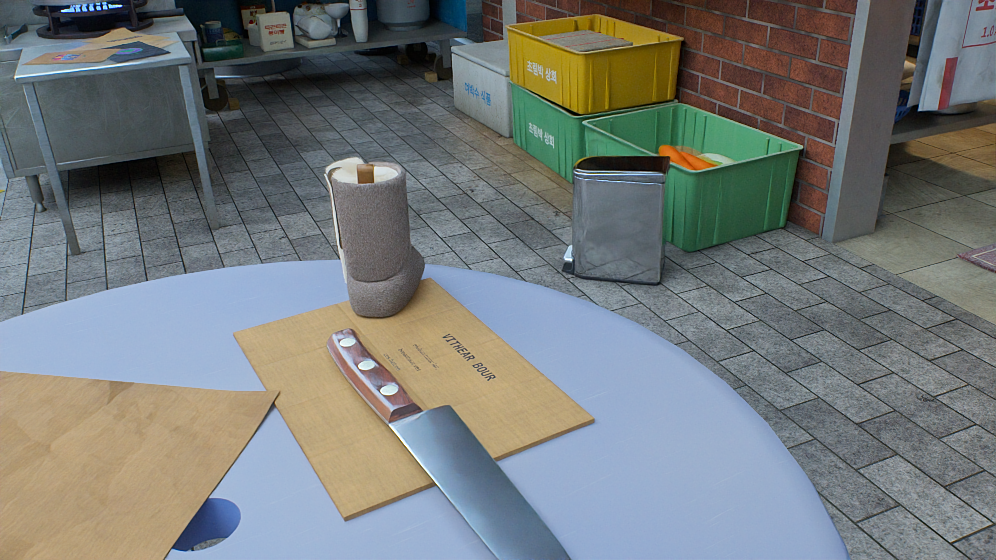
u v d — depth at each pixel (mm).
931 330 1929
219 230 2583
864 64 2140
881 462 1530
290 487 495
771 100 2460
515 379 581
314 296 708
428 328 647
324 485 491
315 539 457
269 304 698
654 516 464
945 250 2294
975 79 2350
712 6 2612
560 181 2861
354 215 627
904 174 2813
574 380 585
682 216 2295
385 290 650
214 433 542
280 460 518
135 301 711
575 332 642
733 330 1958
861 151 2259
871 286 2126
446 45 4098
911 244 2334
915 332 1924
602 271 2186
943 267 2205
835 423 1636
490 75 3303
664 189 2051
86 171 3117
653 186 2048
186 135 2841
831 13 2186
